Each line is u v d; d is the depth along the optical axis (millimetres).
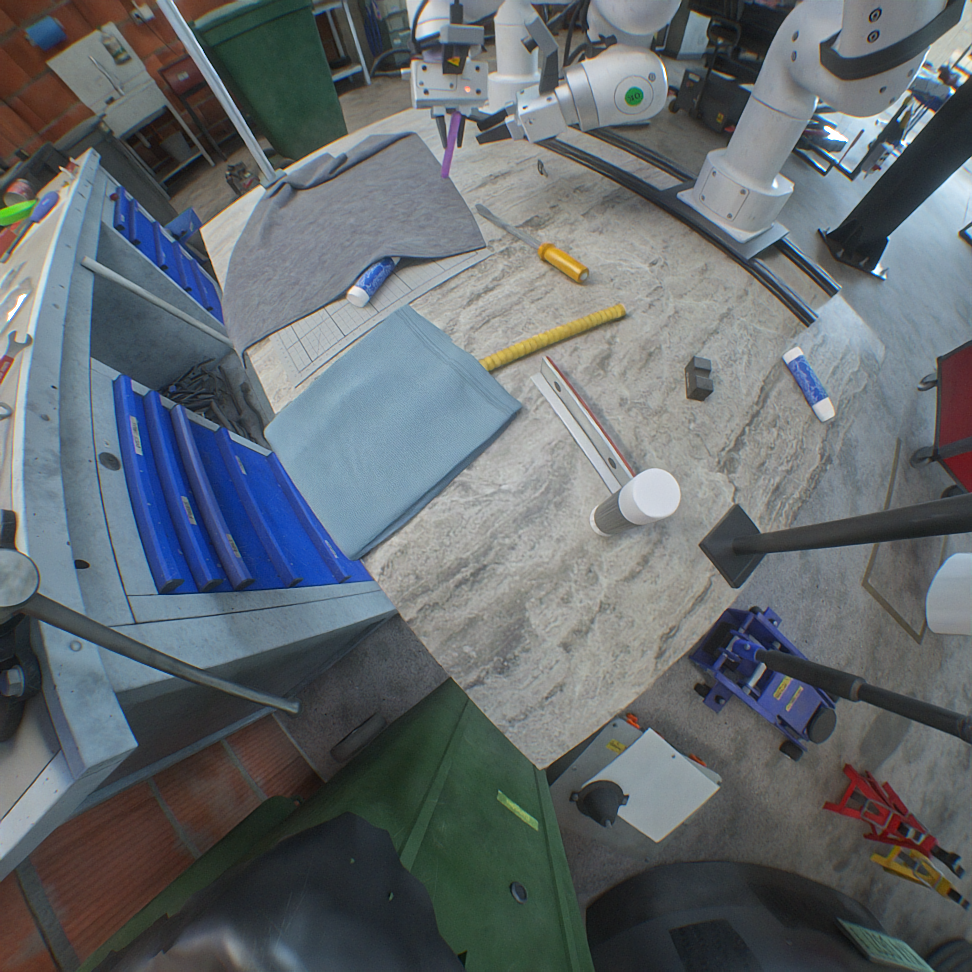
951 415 778
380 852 196
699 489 304
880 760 719
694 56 2231
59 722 96
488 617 286
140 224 655
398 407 320
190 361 979
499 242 383
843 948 317
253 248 412
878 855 592
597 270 367
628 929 510
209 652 262
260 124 1200
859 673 822
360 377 330
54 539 148
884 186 872
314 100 1177
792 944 344
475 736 595
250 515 525
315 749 857
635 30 147
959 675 750
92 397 270
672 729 846
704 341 341
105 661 151
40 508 146
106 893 197
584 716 263
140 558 248
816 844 663
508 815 413
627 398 327
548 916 241
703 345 340
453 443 312
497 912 213
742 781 776
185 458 422
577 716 263
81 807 221
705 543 281
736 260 368
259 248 410
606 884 708
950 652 782
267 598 424
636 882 663
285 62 902
